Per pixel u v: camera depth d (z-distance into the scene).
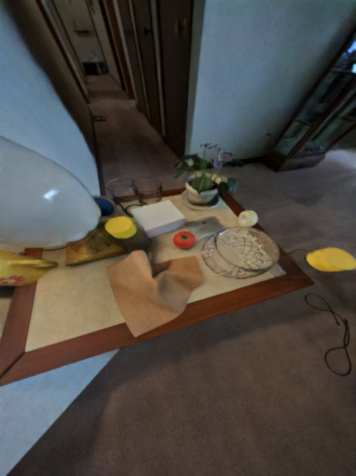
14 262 0.233
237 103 1.018
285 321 0.713
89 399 0.549
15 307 0.255
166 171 1.506
